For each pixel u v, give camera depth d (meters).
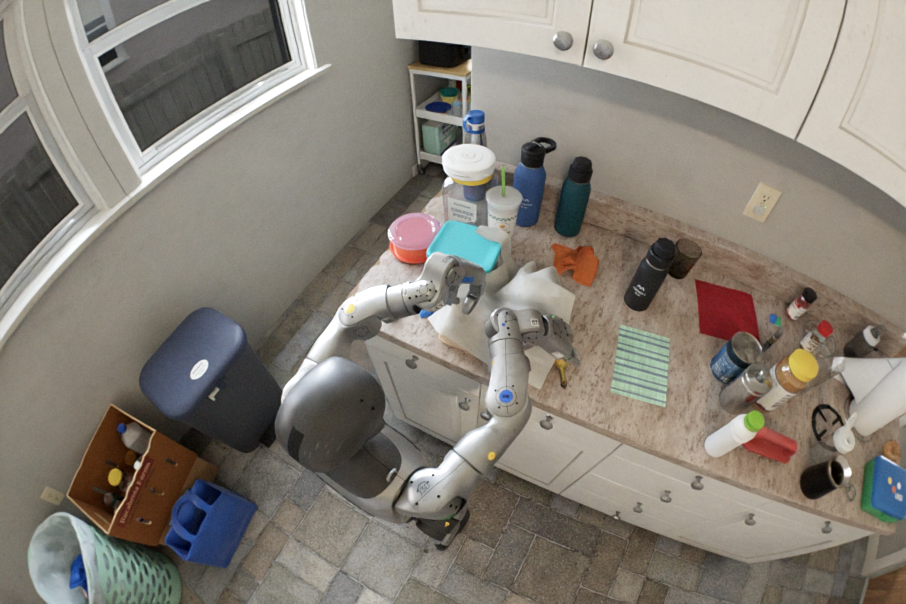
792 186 0.788
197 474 1.427
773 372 0.728
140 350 1.317
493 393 0.593
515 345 0.633
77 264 0.964
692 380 0.851
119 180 1.006
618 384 0.853
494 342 0.644
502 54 0.939
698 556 1.311
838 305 0.874
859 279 0.817
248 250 1.715
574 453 1.056
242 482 1.545
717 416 0.792
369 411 0.436
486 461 0.547
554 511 1.486
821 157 0.689
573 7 0.506
